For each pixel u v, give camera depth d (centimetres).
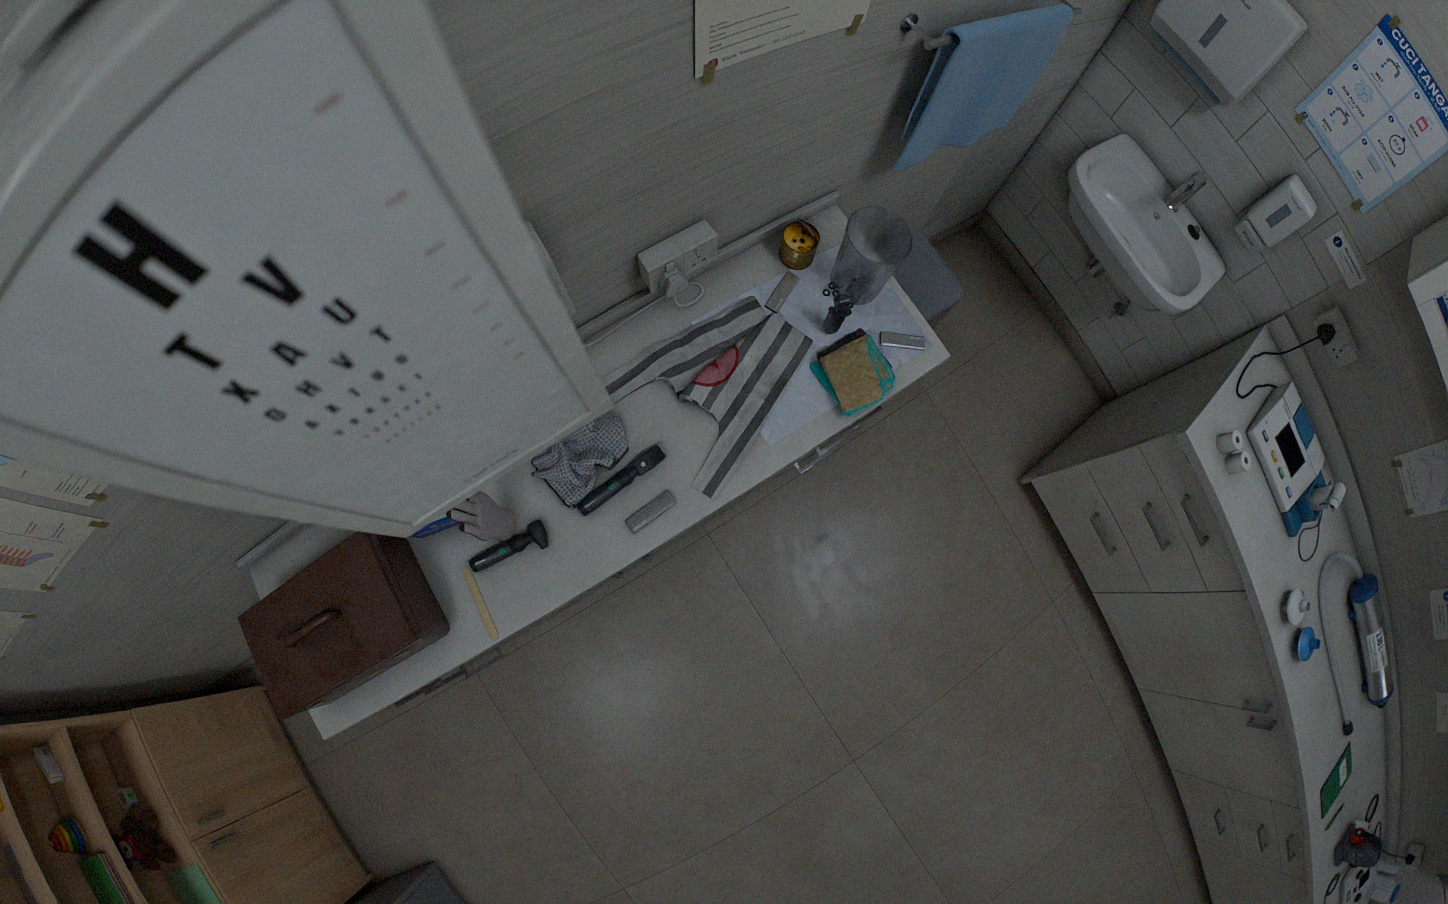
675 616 176.8
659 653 174.2
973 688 171.8
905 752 167.2
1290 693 86.3
